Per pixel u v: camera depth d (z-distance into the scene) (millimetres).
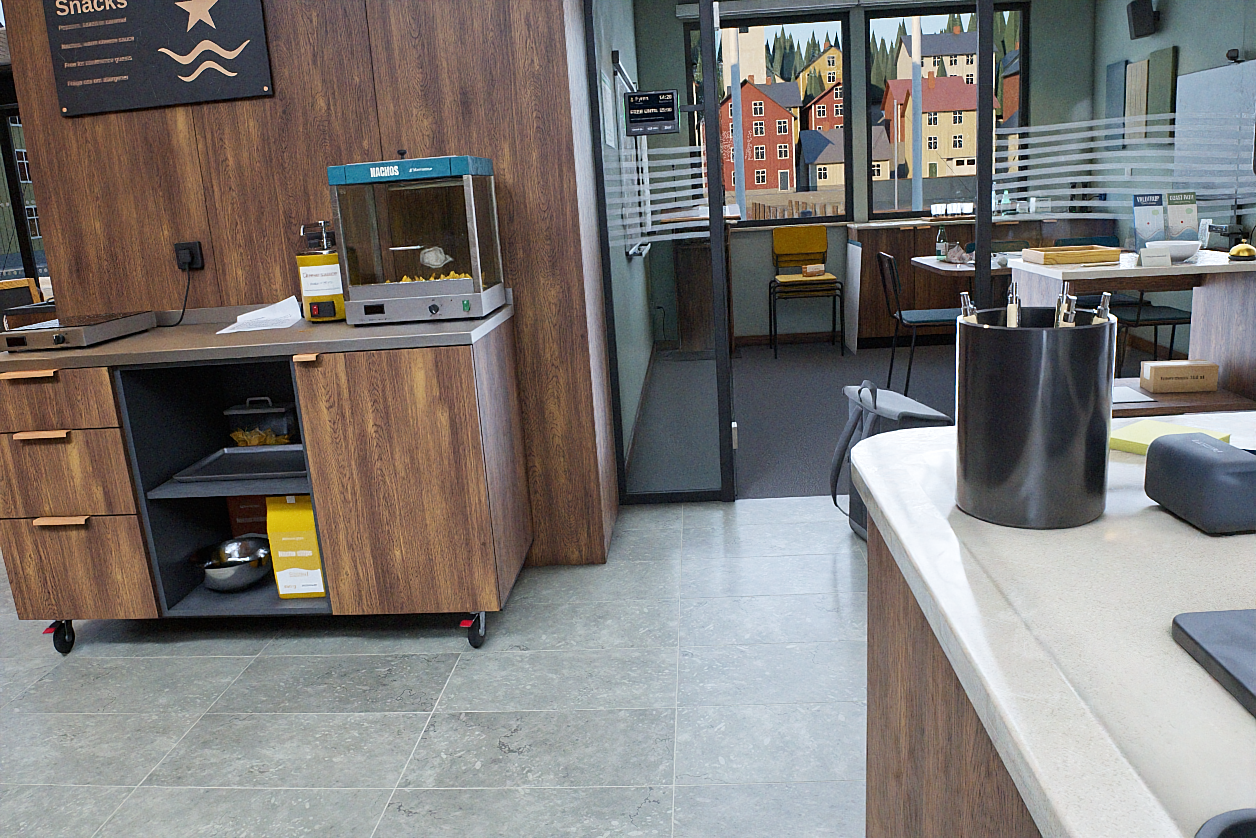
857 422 2976
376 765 2034
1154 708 402
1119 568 546
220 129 2813
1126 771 361
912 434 862
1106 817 336
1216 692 409
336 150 2809
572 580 2969
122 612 2551
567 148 2768
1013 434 604
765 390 5503
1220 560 545
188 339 2540
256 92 2761
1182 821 329
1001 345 597
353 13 2708
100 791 1978
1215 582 518
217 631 2748
